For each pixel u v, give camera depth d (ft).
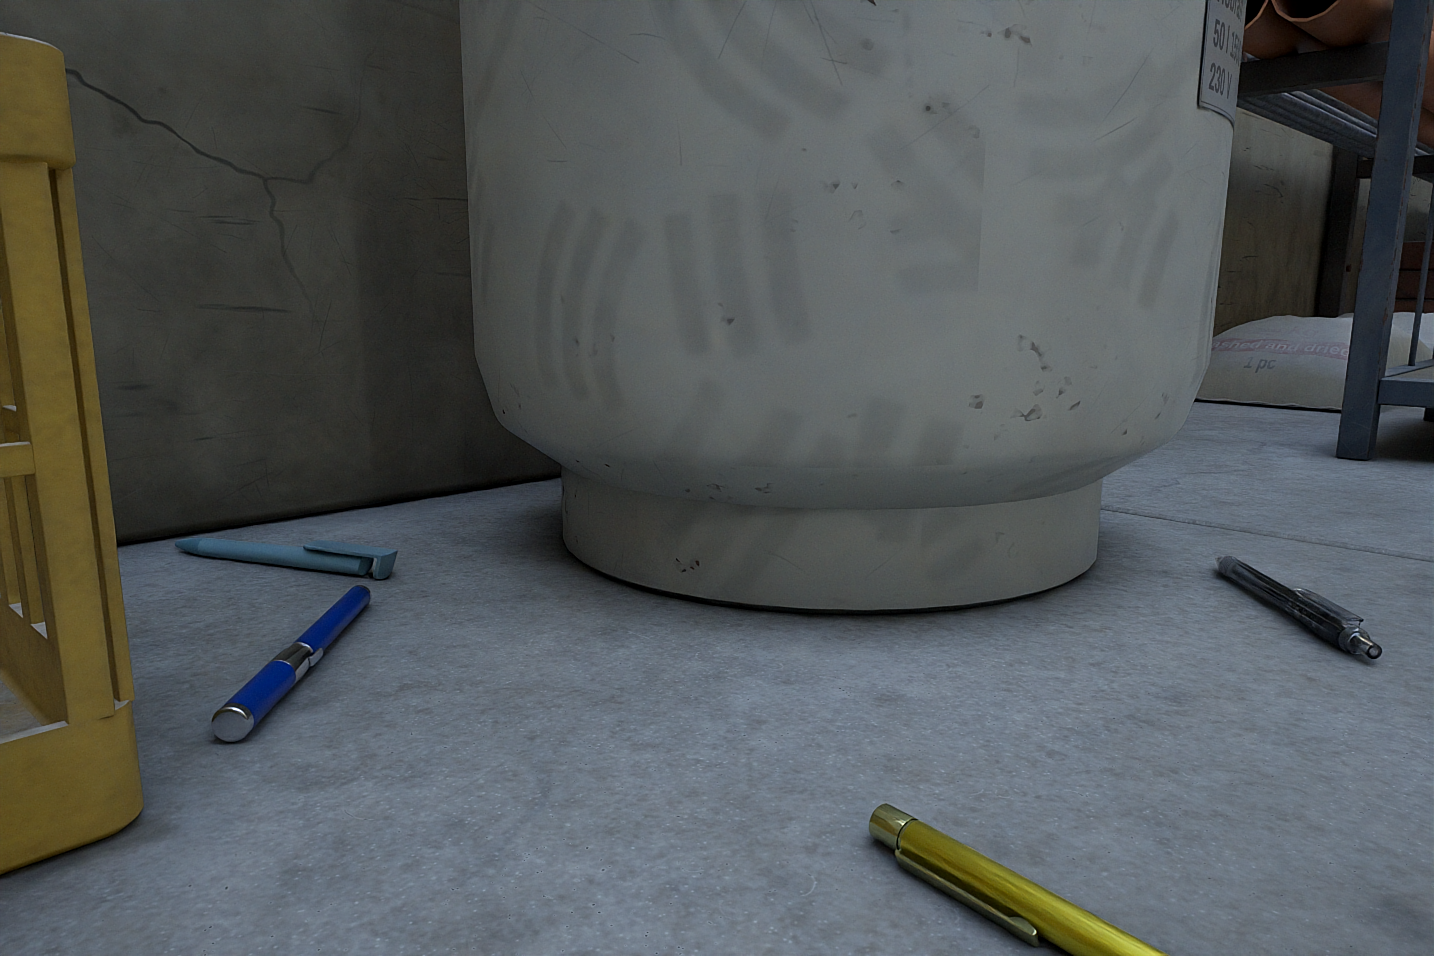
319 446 2.070
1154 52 1.250
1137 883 0.800
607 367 1.336
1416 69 2.618
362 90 2.029
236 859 0.830
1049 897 0.726
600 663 1.271
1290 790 0.951
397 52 2.070
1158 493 2.362
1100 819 0.898
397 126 2.093
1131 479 2.539
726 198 1.218
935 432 1.268
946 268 1.209
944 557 1.445
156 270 1.809
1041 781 0.967
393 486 2.202
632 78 1.241
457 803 0.922
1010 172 1.199
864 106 1.170
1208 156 1.377
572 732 1.071
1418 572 1.700
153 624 1.414
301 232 1.983
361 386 2.117
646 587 1.568
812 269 1.210
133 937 0.729
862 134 1.176
